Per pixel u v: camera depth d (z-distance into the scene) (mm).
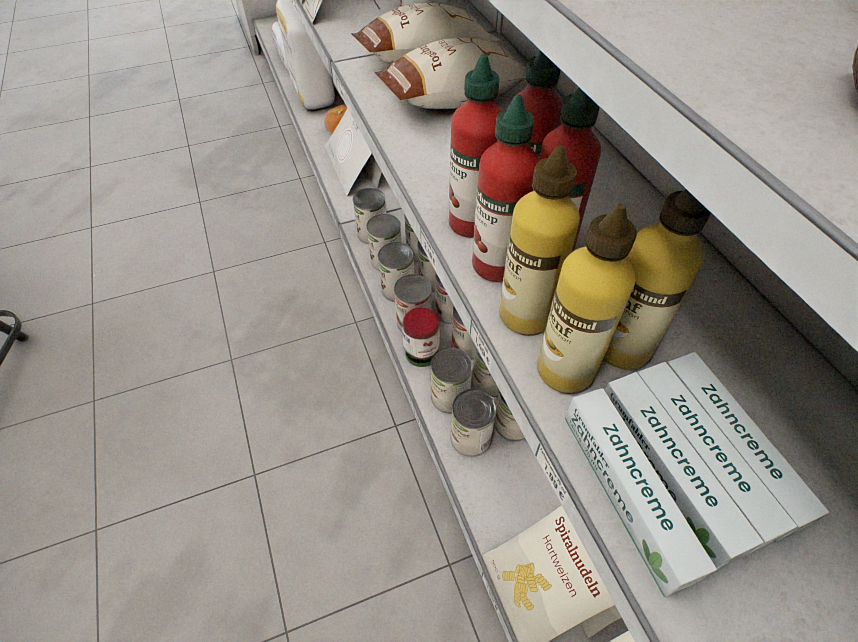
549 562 788
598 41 362
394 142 907
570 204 541
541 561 797
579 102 576
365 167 1509
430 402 1065
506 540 906
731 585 494
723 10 392
